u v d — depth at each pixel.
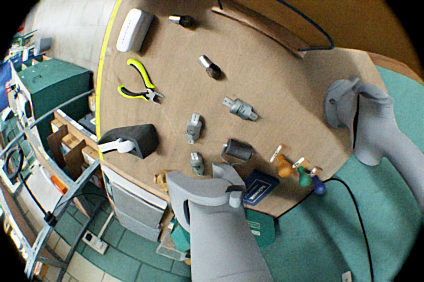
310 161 0.293
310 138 0.263
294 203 0.384
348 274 0.104
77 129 0.686
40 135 0.580
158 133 0.317
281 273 0.281
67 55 0.881
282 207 0.401
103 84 0.264
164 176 0.338
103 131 0.346
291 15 0.088
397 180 0.098
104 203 0.818
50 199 0.501
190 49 0.211
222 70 0.225
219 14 0.170
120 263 0.571
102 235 0.643
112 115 0.310
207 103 0.263
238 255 0.081
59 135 0.628
